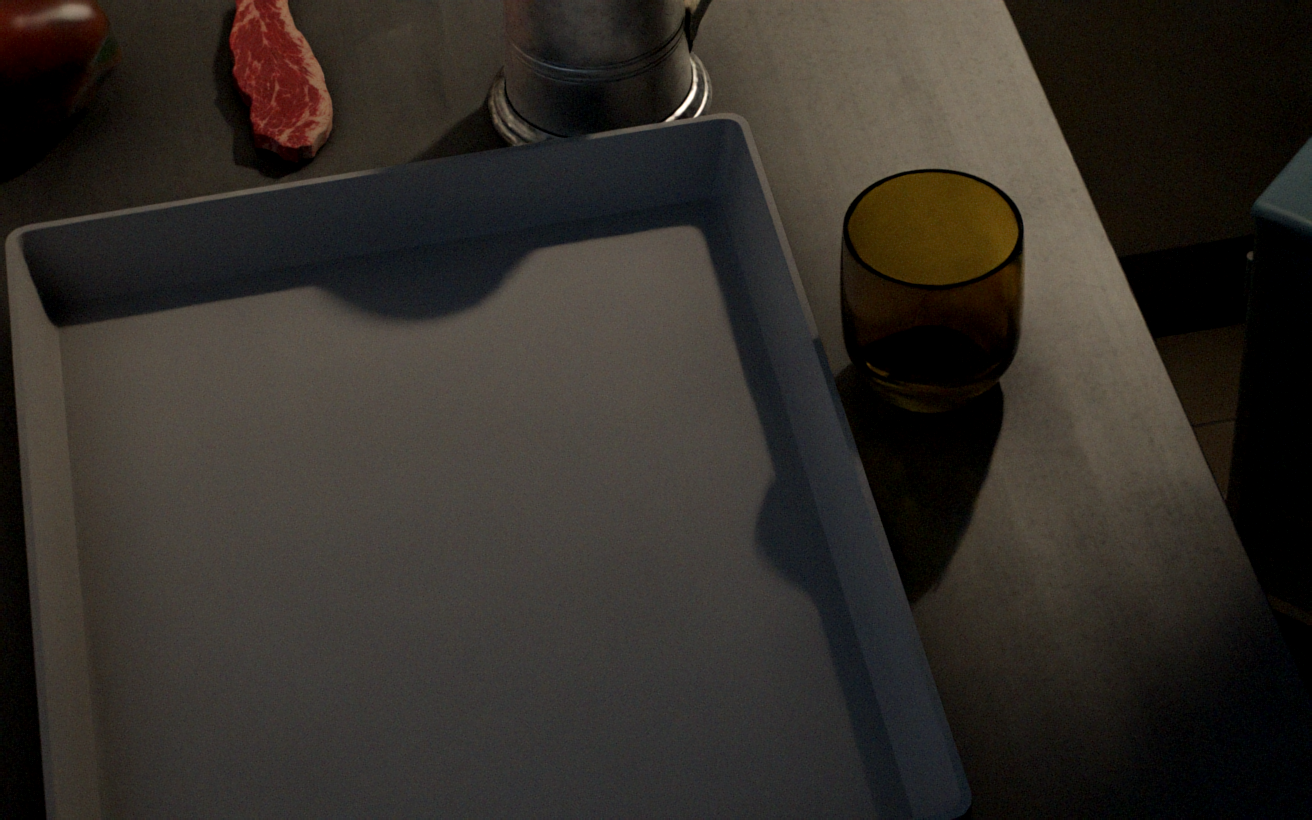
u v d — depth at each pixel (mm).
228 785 1274
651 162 1498
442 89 1582
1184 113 2559
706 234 1491
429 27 1617
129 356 1452
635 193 1505
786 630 1318
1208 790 1254
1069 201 1502
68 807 1237
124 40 1622
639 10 1486
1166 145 2580
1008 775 1264
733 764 1269
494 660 1314
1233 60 2530
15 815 1273
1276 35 2521
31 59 1524
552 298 1465
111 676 1317
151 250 1476
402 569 1352
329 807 1263
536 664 1311
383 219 1489
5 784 1284
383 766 1277
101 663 1322
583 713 1291
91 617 1340
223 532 1371
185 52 1613
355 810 1262
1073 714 1284
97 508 1385
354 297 1472
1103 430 1395
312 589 1346
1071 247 1479
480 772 1273
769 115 1556
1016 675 1300
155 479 1396
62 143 1567
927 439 1396
